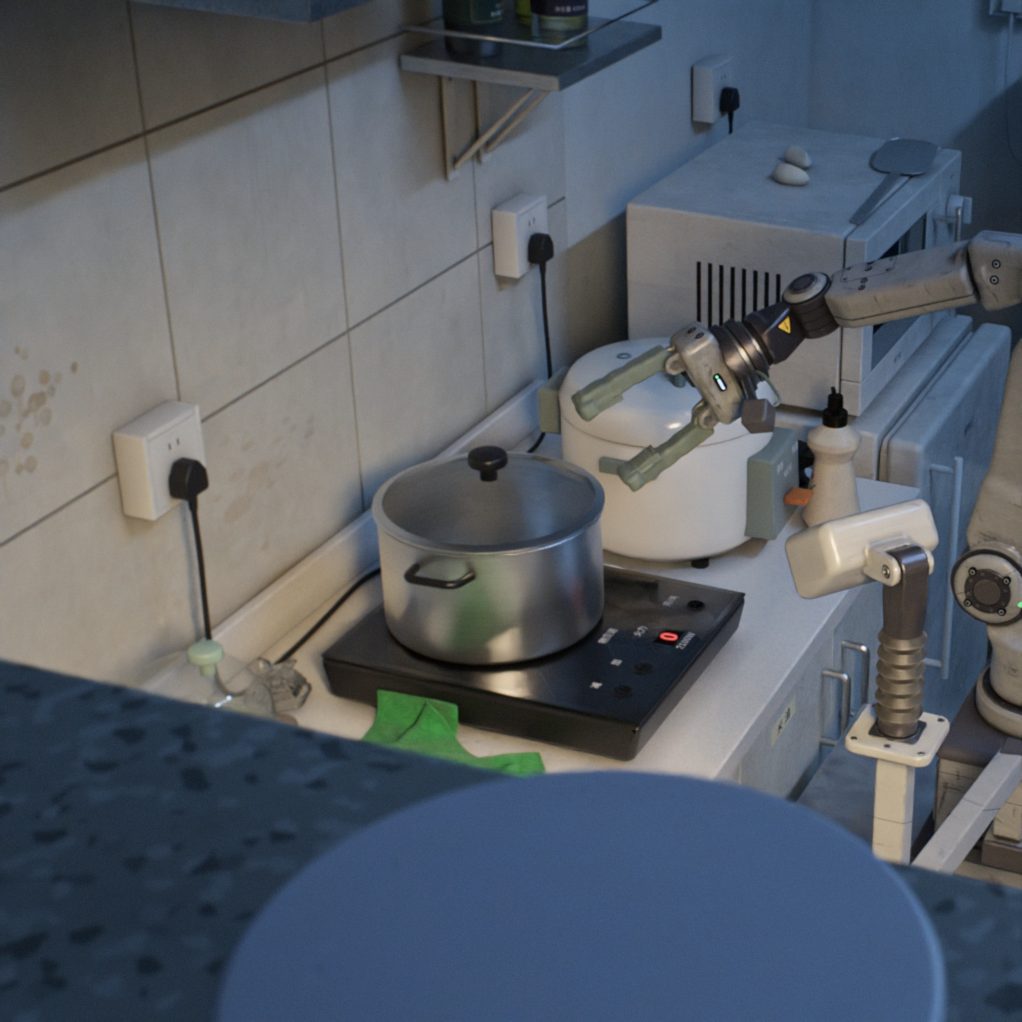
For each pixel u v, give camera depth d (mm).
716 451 2266
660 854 148
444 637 1987
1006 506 1780
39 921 175
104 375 1807
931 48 3479
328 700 2036
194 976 170
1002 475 1772
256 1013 130
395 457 2348
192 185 1883
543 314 2560
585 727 1945
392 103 2204
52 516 1772
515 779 155
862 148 2853
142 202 1817
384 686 1997
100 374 1802
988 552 1801
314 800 194
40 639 1786
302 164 2055
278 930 137
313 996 131
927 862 1516
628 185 2872
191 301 1913
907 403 2713
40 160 1677
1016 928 182
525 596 1978
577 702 1954
